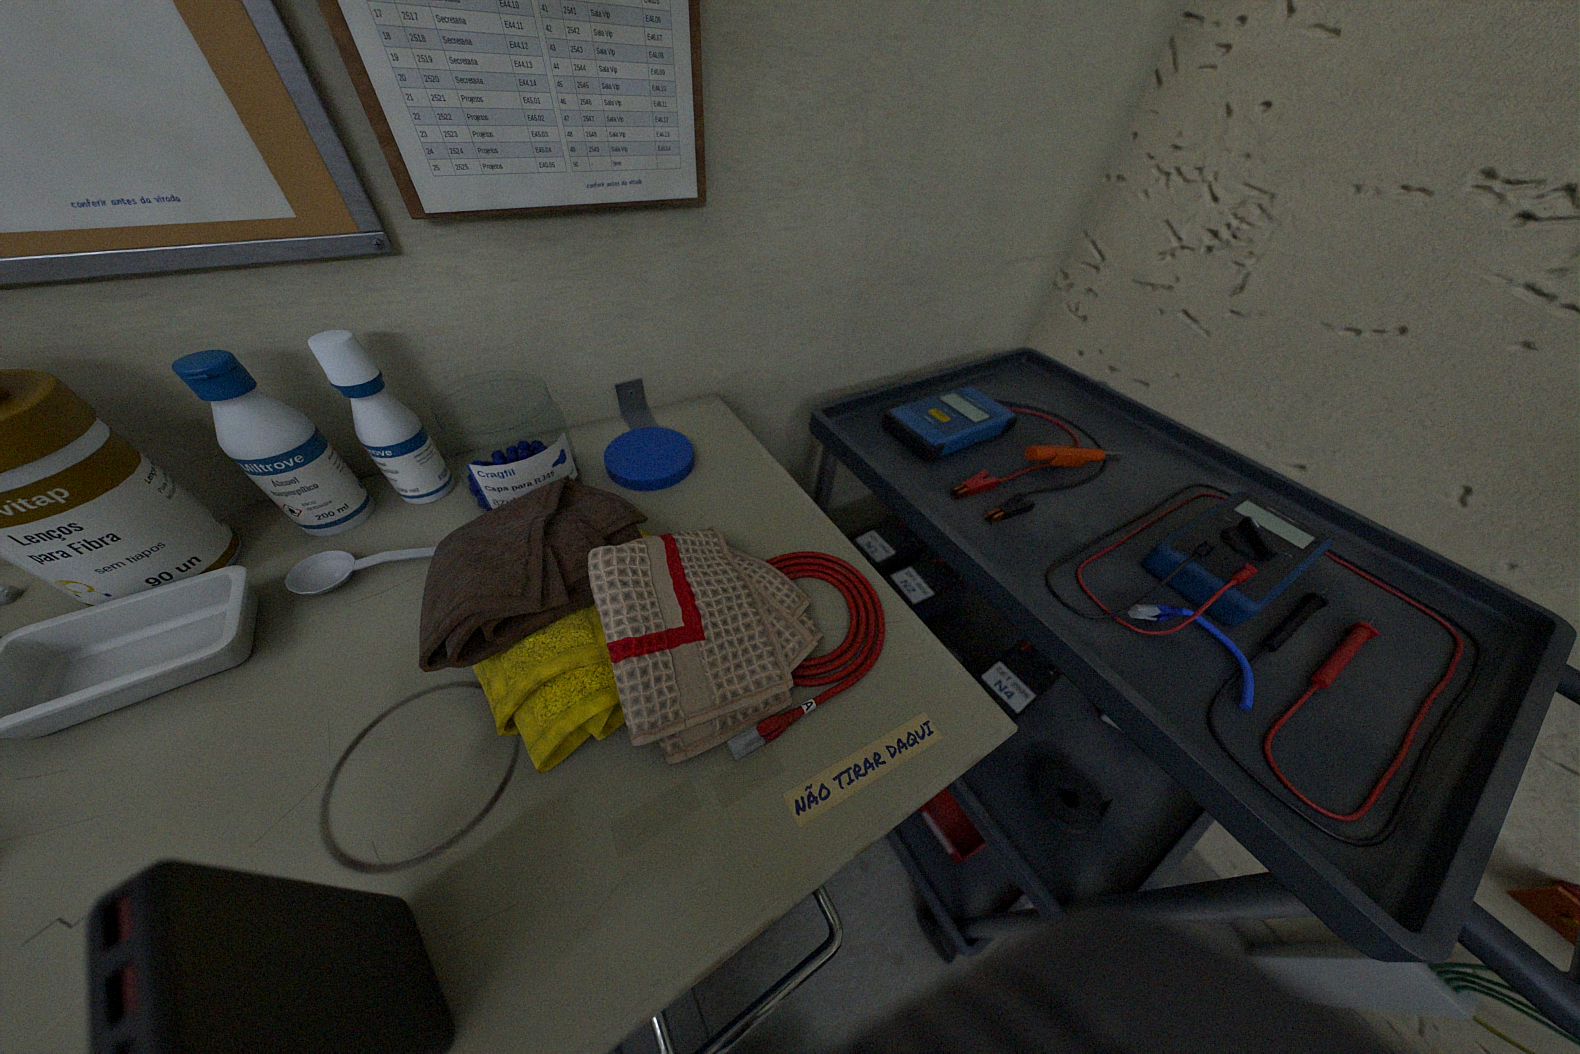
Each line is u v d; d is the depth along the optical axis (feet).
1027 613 1.281
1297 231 1.812
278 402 1.097
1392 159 1.582
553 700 0.876
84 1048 0.629
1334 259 1.757
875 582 1.270
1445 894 0.869
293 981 0.468
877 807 0.889
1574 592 1.557
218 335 1.081
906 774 0.933
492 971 0.704
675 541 1.108
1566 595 1.571
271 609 1.102
